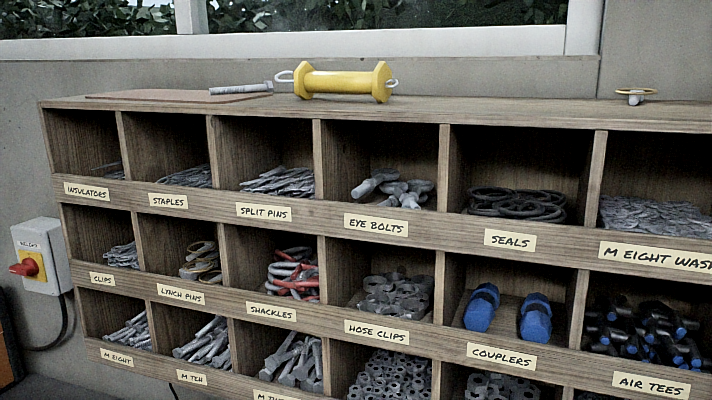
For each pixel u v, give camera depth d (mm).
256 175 783
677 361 558
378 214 611
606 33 646
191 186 742
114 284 819
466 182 709
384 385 773
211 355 845
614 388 566
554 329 681
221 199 692
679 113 522
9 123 1098
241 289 733
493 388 753
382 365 819
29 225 1078
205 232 931
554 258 549
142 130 766
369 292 742
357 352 824
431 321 706
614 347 639
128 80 947
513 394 744
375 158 793
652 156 652
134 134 752
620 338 597
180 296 772
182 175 810
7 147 1123
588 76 667
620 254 523
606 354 592
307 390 790
